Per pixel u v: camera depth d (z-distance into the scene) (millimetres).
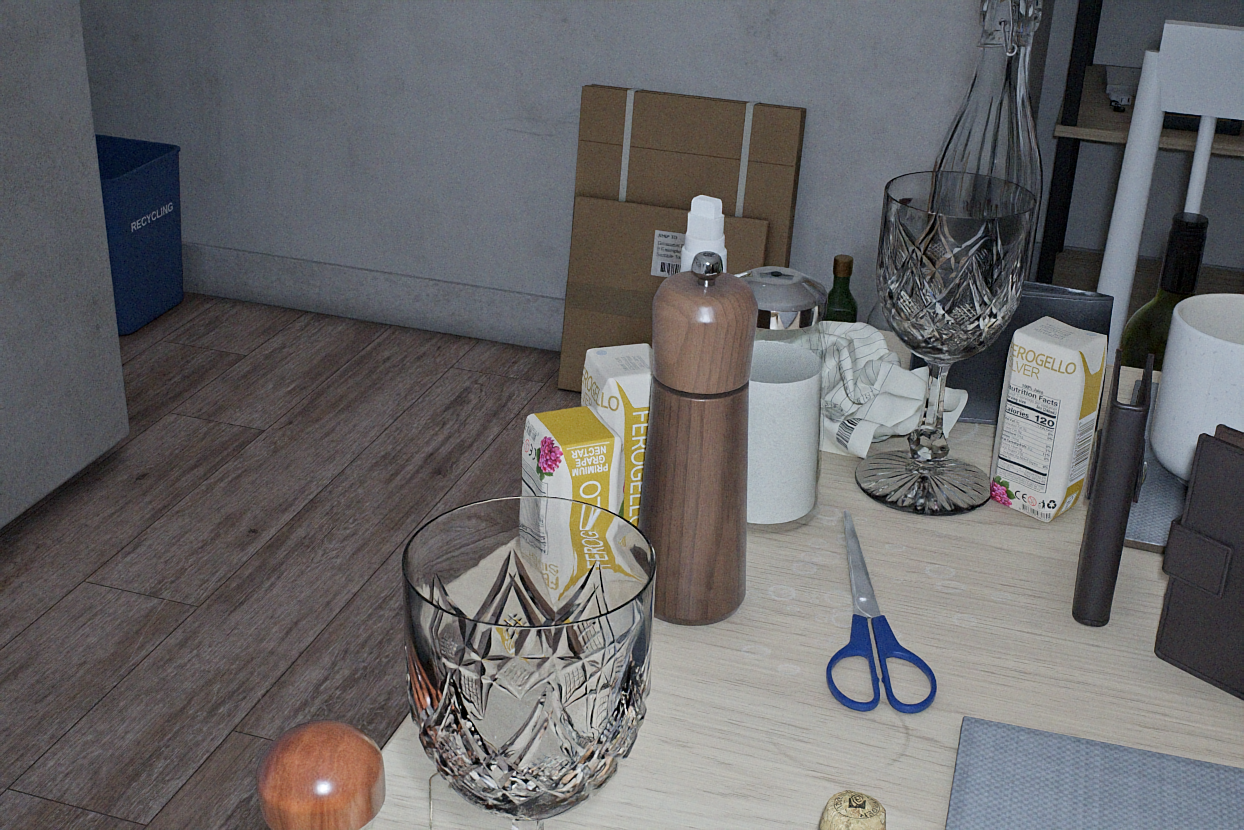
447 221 2869
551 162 2758
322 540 2269
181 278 3025
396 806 643
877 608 779
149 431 2559
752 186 2586
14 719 1880
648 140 2619
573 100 2698
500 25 2684
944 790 662
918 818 646
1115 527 752
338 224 2943
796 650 751
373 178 2881
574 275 2693
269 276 3022
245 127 2921
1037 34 2652
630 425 784
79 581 2154
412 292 2937
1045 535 855
